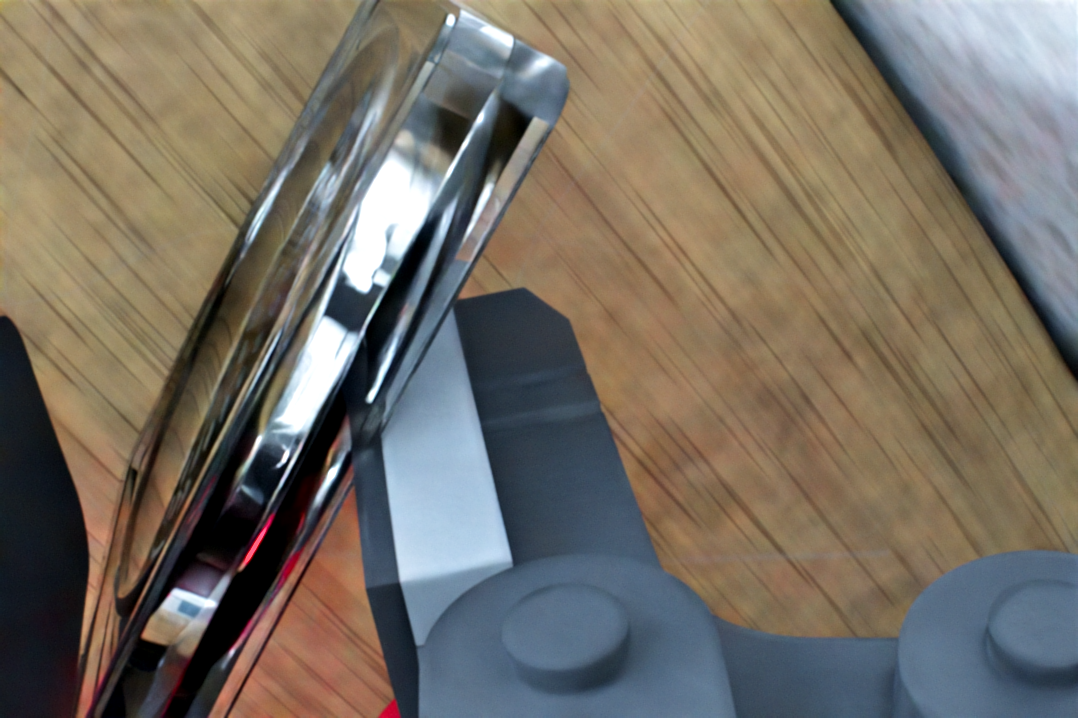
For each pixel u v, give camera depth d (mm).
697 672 53
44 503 91
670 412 128
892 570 139
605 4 115
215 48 110
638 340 125
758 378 129
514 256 121
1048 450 137
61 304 115
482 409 79
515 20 114
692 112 119
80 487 121
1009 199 124
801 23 118
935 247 127
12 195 111
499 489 72
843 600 139
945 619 53
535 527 69
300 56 112
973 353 132
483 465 68
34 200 112
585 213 120
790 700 57
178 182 113
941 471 136
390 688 133
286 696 132
